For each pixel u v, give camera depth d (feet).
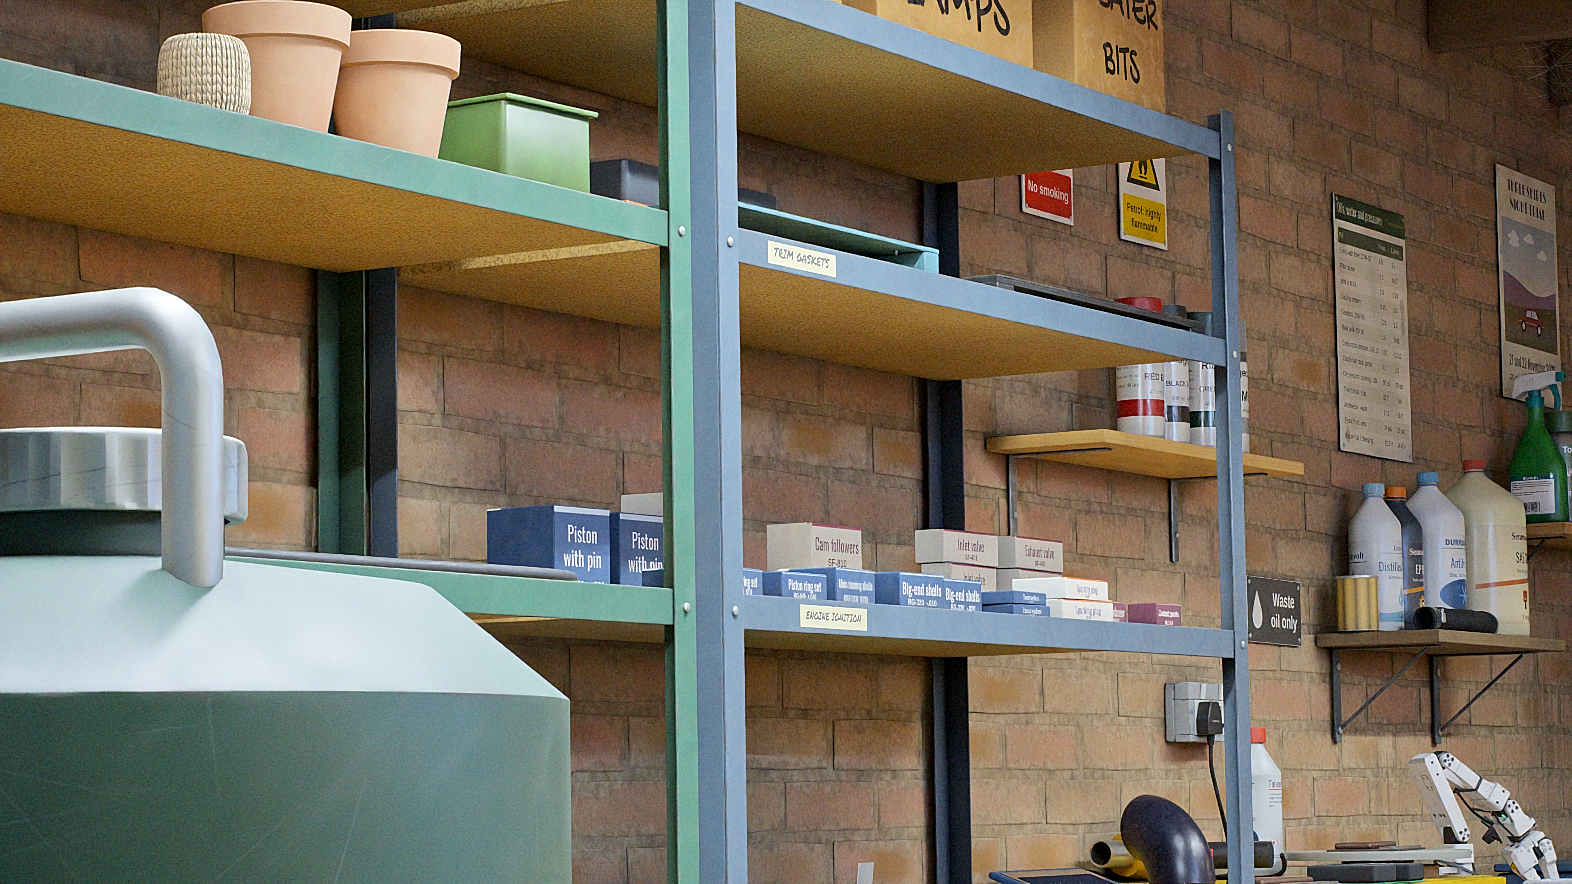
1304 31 19.606
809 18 12.420
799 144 14.945
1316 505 19.328
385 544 12.439
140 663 1.873
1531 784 21.743
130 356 11.566
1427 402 20.744
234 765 1.867
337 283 12.400
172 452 1.946
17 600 1.906
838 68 13.413
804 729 14.843
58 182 10.542
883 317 13.760
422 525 12.789
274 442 12.141
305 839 1.883
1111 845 16.680
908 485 15.699
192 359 1.950
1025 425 16.628
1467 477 20.334
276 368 12.172
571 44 12.916
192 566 1.938
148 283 11.661
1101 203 17.426
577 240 11.774
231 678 1.879
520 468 13.304
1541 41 22.709
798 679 14.834
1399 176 20.608
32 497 2.038
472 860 1.961
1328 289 19.658
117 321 1.973
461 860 1.954
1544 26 20.737
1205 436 17.321
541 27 12.627
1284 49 19.360
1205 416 17.330
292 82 10.299
